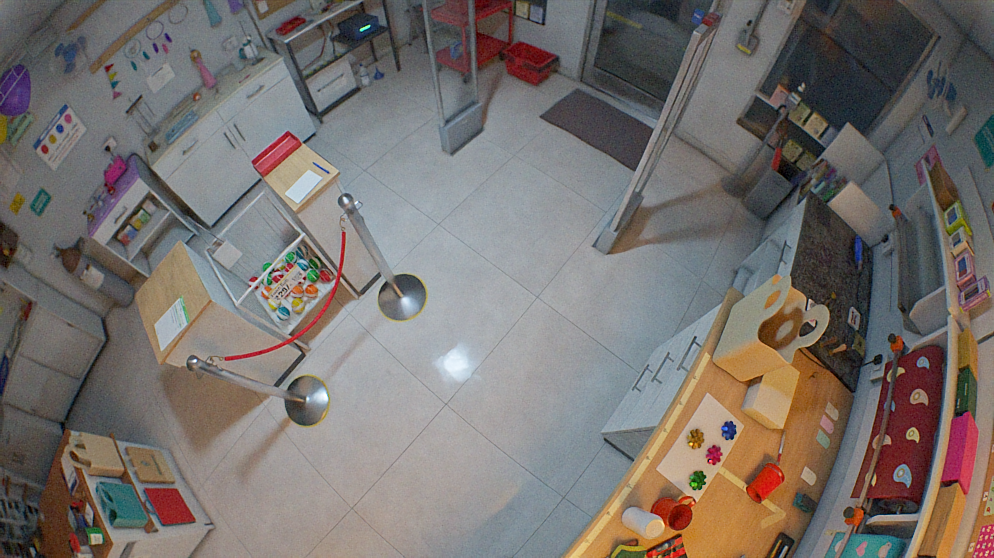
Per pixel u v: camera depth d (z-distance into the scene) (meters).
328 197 1.415
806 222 1.299
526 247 2.252
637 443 1.370
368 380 1.899
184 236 2.228
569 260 2.216
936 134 0.786
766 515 0.812
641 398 1.448
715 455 0.890
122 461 1.045
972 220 0.486
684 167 2.580
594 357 1.962
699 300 2.104
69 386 1.509
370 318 2.052
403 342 1.995
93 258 1.688
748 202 2.383
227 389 1.831
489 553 1.518
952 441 0.295
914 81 0.887
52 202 1.138
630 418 1.387
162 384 1.802
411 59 3.189
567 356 1.966
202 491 1.531
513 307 2.087
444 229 2.307
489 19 3.011
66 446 0.732
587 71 2.879
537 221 2.334
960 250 0.492
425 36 3.408
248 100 1.953
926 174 0.709
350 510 1.590
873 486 0.506
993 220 0.361
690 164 2.598
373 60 3.177
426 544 1.532
